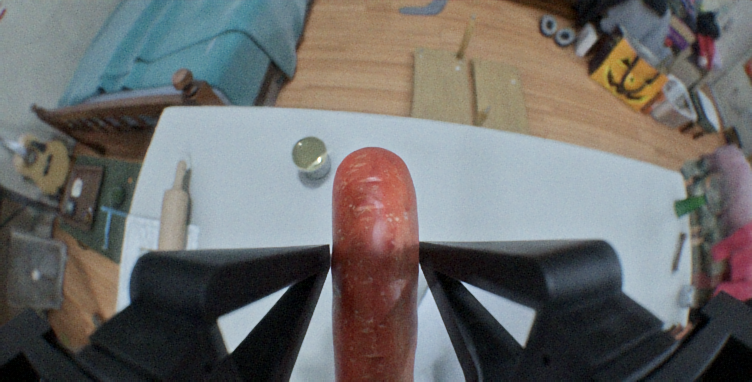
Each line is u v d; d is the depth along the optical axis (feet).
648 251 0.981
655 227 1.020
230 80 2.609
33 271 2.336
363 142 1.245
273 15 3.106
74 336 2.819
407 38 4.575
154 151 1.291
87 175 2.723
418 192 1.161
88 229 2.377
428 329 0.929
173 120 1.350
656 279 0.918
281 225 1.136
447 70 4.125
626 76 3.488
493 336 0.198
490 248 0.182
